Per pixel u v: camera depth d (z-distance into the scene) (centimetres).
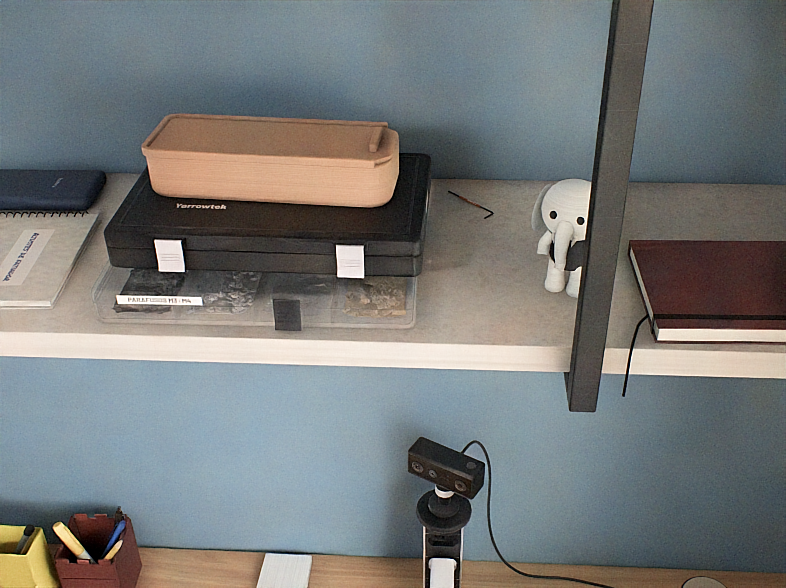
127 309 78.7
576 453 120.1
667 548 129.2
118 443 124.1
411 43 90.9
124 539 124.6
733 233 88.7
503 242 87.9
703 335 74.4
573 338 73.3
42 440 124.7
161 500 129.9
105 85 95.3
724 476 120.8
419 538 131.1
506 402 116.0
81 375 117.8
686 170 96.7
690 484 122.0
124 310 78.6
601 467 121.3
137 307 78.7
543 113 94.1
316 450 122.7
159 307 78.4
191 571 131.7
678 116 93.5
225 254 77.2
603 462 120.7
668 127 94.2
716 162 96.0
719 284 78.7
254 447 123.0
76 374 117.7
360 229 76.8
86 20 91.6
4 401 121.1
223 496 128.7
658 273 80.2
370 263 76.6
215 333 76.6
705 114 93.2
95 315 78.9
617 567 131.4
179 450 124.2
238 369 115.6
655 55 90.1
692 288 78.3
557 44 90.1
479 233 89.3
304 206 80.1
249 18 90.5
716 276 79.7
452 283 82.2
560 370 75.8
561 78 92.0
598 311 69.4
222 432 121.9
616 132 61.3
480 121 95.1
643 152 95.9
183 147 79.8
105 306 79.9
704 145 95.0
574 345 72.6
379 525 130.1
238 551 134.6
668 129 94.3
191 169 79.4
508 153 96.9
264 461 124.4
